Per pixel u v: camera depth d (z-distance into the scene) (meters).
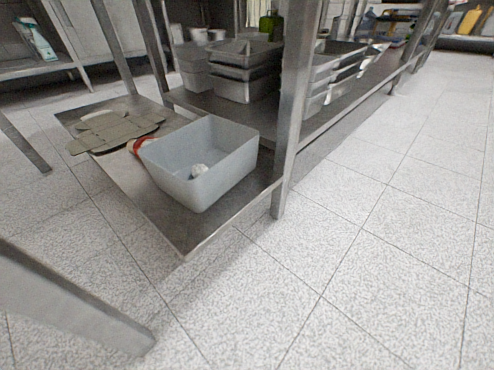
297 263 0.630
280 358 0.466
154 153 0.528
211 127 0.650
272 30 1.291
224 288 0.579
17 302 0.215
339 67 0.825
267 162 0.642
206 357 0.469
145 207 0.511
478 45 2.797
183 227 0.465
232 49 1.013
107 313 0.326
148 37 0.906
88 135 0.762
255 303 0.550
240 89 0.898
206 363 0.461
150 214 0.494
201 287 0.581
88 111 0.943
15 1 1.634
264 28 1.305
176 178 0.416
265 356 0.469
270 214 0.763
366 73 1.288
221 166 0.461
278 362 0.461
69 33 1.521
